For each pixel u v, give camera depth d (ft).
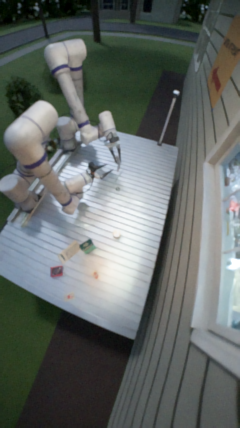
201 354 1.513
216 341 1.351
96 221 3.828
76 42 2.514
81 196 3.607
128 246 3.529
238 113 2.222
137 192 4.258
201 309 1.899
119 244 3.551
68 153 4.829
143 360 3.068
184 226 3.650
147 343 3.279
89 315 2.847
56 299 2.975
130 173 4.591
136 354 3.678
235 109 2.458
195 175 3.913
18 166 3.041
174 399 1.533
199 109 5.214
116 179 4.453
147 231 3.708
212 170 3.119
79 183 3.185
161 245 5.286
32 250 3.495
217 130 3.141
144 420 1.886
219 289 1.860
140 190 4.291
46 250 3.466
